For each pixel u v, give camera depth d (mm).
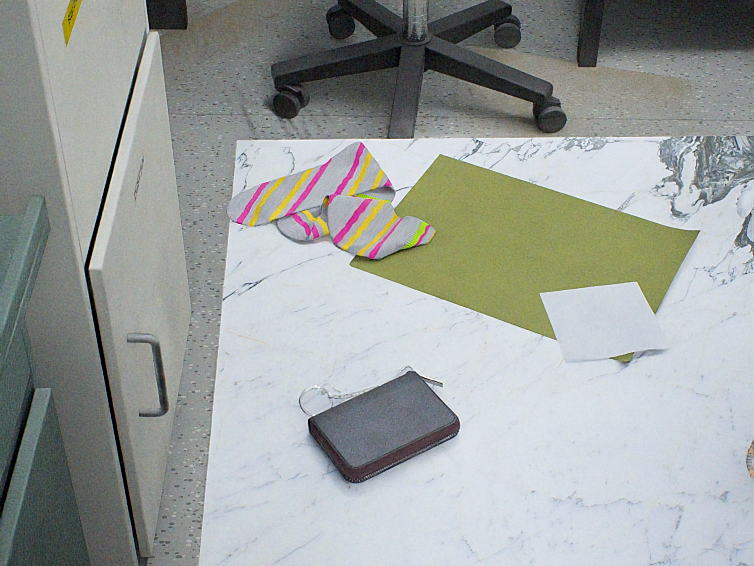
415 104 2698
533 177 1482
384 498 1157
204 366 2326
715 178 1482
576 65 3008
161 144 1997
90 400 1698
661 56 3037
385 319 1318
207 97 2914
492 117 2864
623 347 1286
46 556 1457
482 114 2872
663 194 1461
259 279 1359
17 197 1483
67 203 1491
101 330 1651
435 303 1334
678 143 1528
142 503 1876
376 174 1466
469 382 1256
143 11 1938
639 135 2819
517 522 1138
